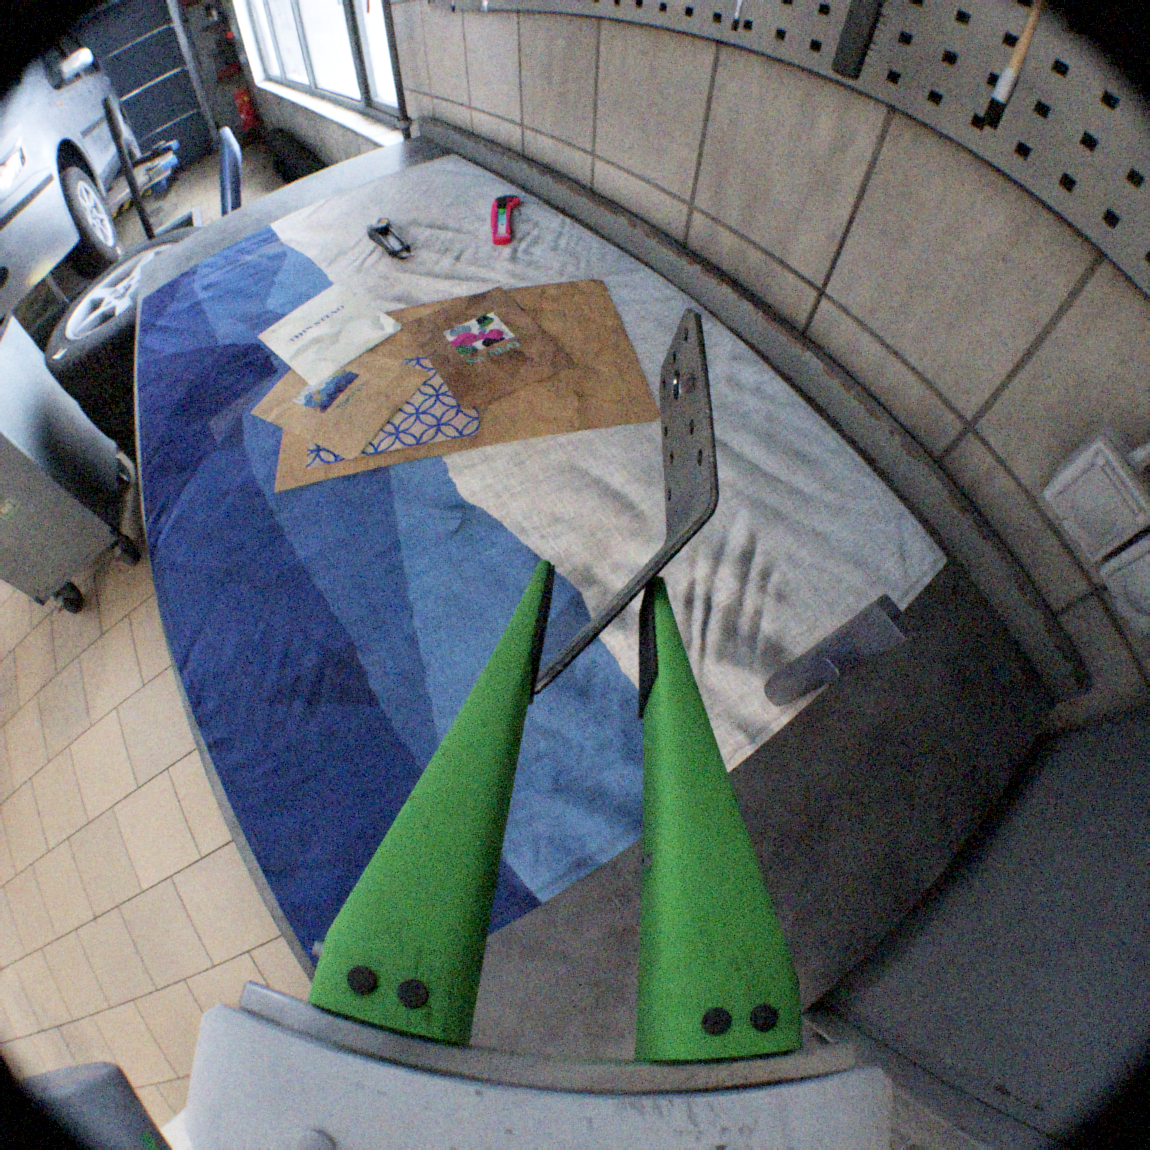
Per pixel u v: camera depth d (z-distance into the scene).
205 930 0.942
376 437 0.464
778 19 0.229
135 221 2.734
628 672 0.382
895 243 0.328
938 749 0.355
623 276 0.578
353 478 0.448
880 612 0.227
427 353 0.509
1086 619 0.326
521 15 0.433
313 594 0.401
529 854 0.328
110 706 1.171
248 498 0.440
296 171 1.701
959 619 0.402
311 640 0.385
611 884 0.320
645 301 0.556
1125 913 0.143
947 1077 0.152
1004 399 0.322
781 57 0.260
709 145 0.414
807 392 0.497
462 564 0.414
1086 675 0.326
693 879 0.074
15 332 0.789
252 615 0.392
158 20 1.631
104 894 0.927
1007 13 0.095
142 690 1.201
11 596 1.300
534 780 0.349
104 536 1.176
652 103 0.424
